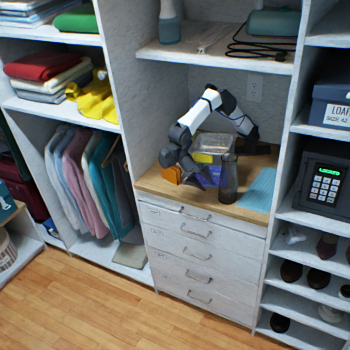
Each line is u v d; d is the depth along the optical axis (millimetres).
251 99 1662
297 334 1976
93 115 1578
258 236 1516
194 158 1480
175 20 1519
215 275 1860
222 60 1233
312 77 1129
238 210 1472
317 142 1209
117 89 1362
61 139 2046
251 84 1610
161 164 1405
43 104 1736
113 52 1279
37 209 2703
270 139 1759
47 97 1693
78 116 1610
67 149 1935
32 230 2631
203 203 1525
